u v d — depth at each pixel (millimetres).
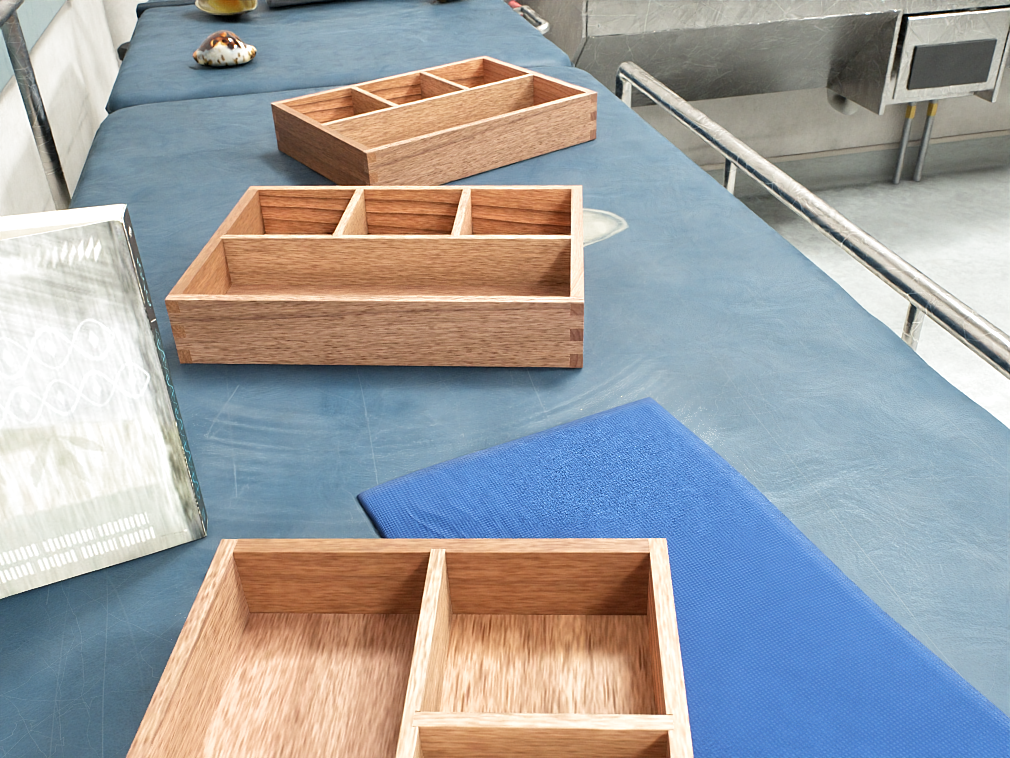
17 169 1261
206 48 1163
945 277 2321
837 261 2409
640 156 877
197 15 1434
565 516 459
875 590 417
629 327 615
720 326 613
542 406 542
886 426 519
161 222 779
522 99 954
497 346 569
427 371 577
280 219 723
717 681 375
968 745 347
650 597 367
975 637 393
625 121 963
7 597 430
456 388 560
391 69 1153
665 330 610
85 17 1892
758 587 416
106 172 882
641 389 554
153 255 726
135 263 379
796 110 2673
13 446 392
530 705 353
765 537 442
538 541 376
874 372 564
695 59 2040
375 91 947
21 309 367
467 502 468
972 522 452
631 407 533
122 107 1092
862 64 2155
